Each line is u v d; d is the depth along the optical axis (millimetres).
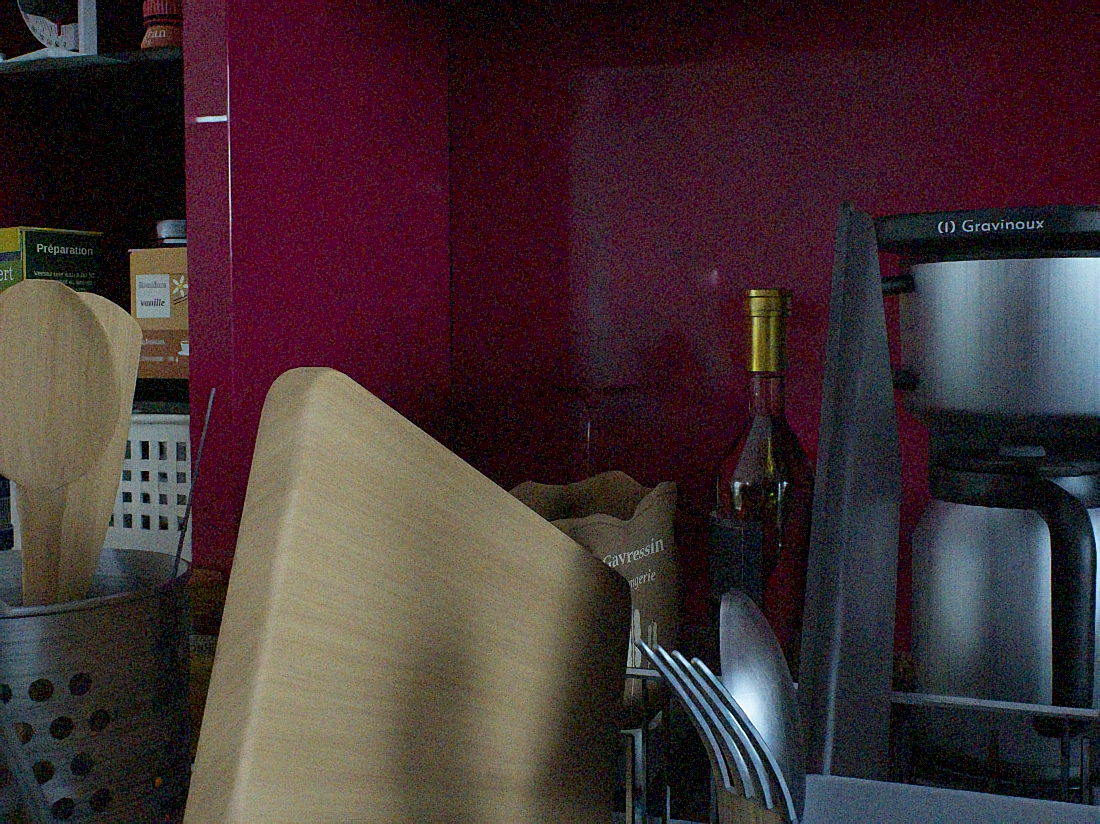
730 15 1082
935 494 728
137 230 1249
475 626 389
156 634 456
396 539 336
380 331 1050
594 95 1126
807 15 1061
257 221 873
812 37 1060
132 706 446
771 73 1073
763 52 1074
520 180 1153
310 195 940
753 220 1084
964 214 671
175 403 1056
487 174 1163
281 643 282
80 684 538
